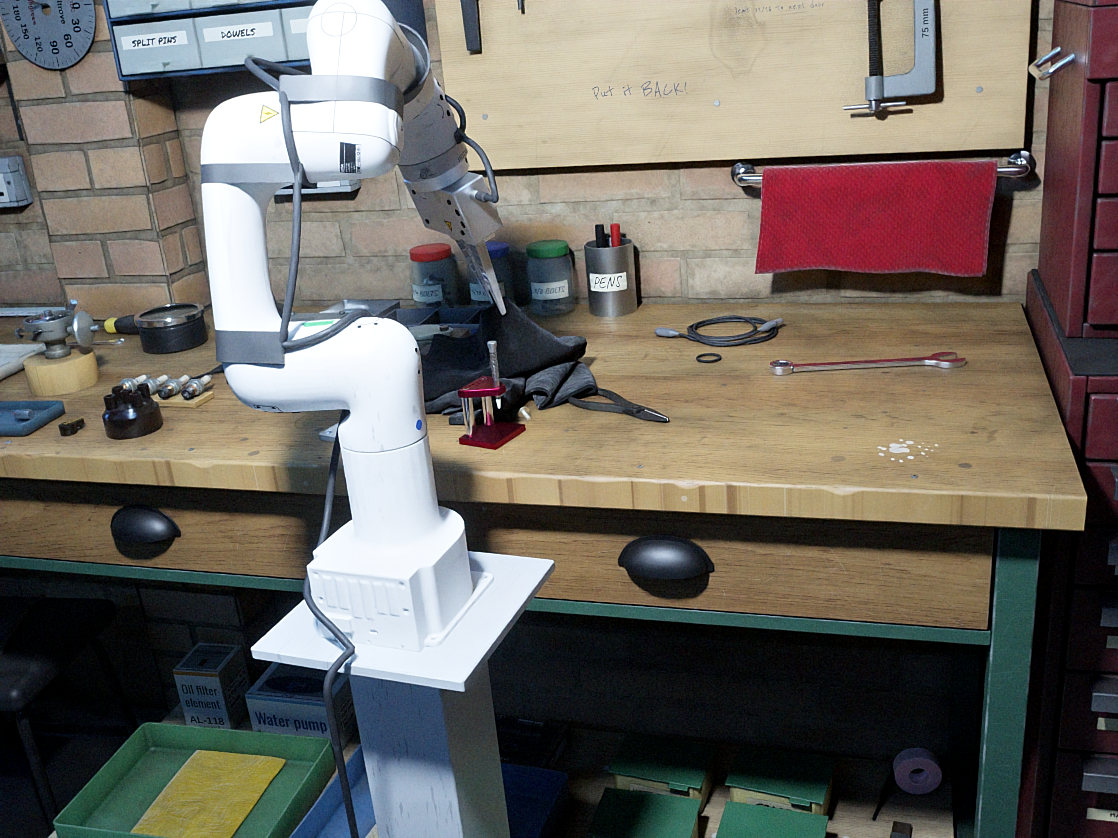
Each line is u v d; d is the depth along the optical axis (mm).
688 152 1589
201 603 2072
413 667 955
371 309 1811
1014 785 1160
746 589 1162
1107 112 1131
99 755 2084
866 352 1411
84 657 2378
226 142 924
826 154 1536
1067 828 1315
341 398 953
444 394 1312
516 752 1790
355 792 1768
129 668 2353
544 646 2021
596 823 1573
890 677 1847
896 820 1612
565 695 2051
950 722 1773
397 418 957
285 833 1659
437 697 1027
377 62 924
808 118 1525
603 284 1649
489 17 1598
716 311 1645
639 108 1585
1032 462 1064
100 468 1303
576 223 1710
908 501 1036
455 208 1192
